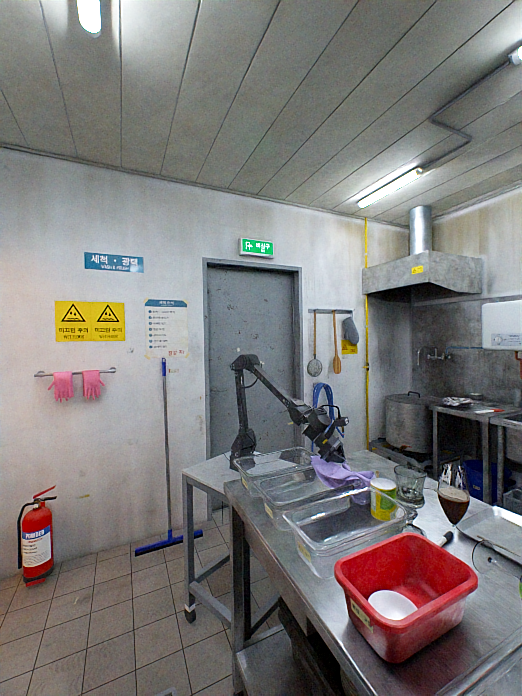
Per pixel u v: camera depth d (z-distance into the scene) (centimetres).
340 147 187.5
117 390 207.4
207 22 112.0
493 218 256.6
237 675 118.1
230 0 104.9
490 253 259.4
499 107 156.5
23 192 184.3
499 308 224.7
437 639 56.9
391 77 137.3
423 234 274.8
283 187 236.3
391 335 318.9
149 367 216.1
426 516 95.5
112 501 206.6
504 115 162.3
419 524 91.5
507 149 192.3
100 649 139.3
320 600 65.7
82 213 197.7
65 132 169.8
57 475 193.0
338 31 116.2
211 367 246.9
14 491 183.6
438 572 66.1
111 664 132.8
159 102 149.5
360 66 131.5
